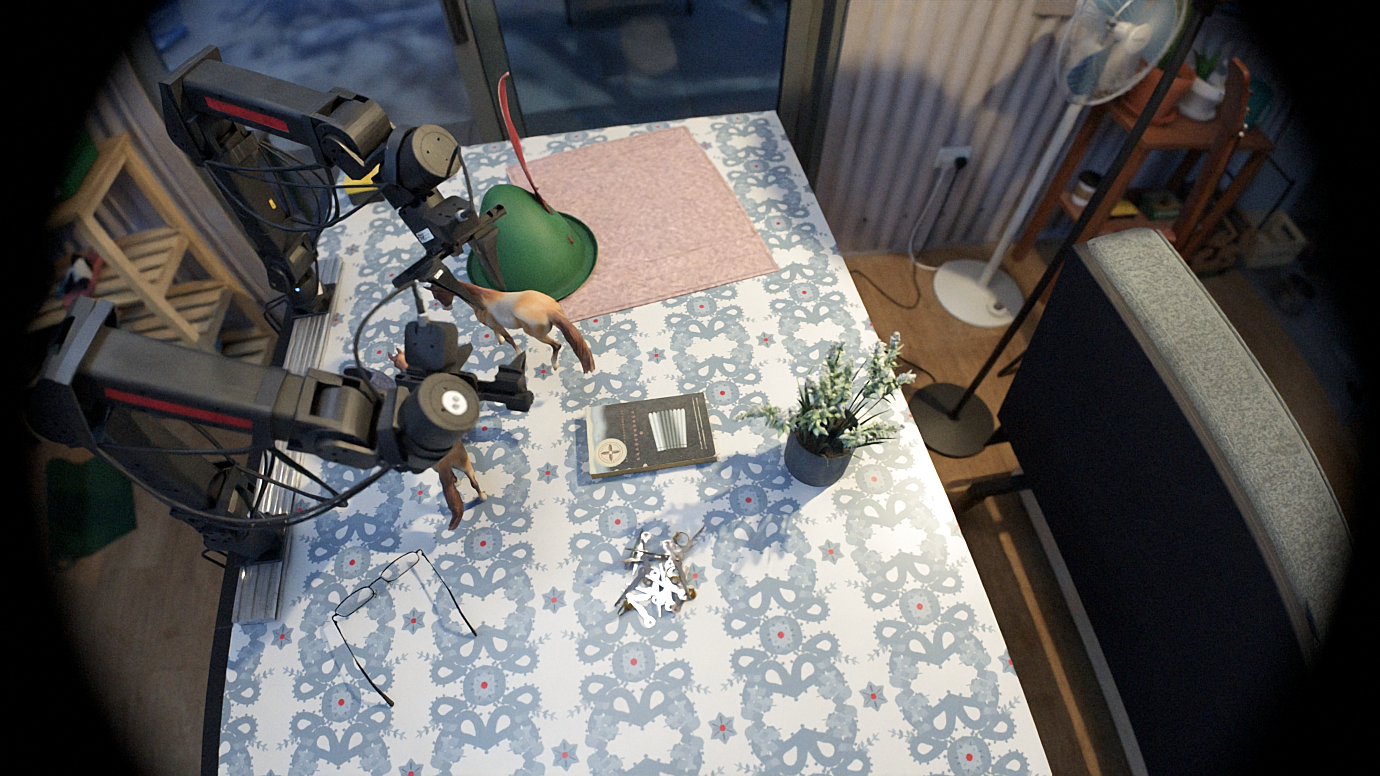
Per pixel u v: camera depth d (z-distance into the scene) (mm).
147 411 443
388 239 1092
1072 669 1393
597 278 1022
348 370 873
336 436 512
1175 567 766
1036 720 1332
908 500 798
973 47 1528
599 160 1205
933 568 747
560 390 900
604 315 982
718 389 899
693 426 840
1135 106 1511
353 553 761
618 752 636
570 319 972
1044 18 1482
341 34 3323
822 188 1880
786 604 725
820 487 810
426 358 582
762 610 721
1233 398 673
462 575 746
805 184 1164
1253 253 2125
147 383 421
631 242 1070
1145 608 864
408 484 816
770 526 780
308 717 648
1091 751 1285
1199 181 1185
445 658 690
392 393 545
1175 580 771
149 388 423
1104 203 1669
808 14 1417
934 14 1435
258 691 661
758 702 664
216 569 1541
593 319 977
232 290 1741
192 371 449
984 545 1578
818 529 777
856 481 814
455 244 703
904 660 686
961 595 727
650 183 1162
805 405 703
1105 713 1330
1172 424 716
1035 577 1525
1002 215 2118
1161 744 860
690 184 1159
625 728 650
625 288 1009
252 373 482
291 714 648
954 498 1654
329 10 3558
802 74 1558
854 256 2172
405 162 608
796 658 690
